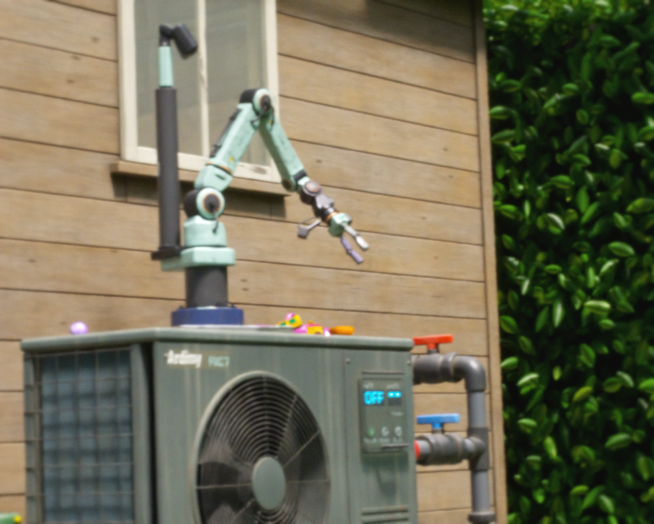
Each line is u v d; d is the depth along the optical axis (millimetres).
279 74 5491
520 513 6860
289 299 5432
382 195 5859
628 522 6612
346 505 4468
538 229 6908
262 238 5358
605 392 6784
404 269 5915
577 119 6876
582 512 6811
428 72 6124
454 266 6146
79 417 4118
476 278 6247
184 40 4521
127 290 4890
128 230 4914
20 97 4645
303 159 5547
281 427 4267
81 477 4106
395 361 4682
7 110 4606
